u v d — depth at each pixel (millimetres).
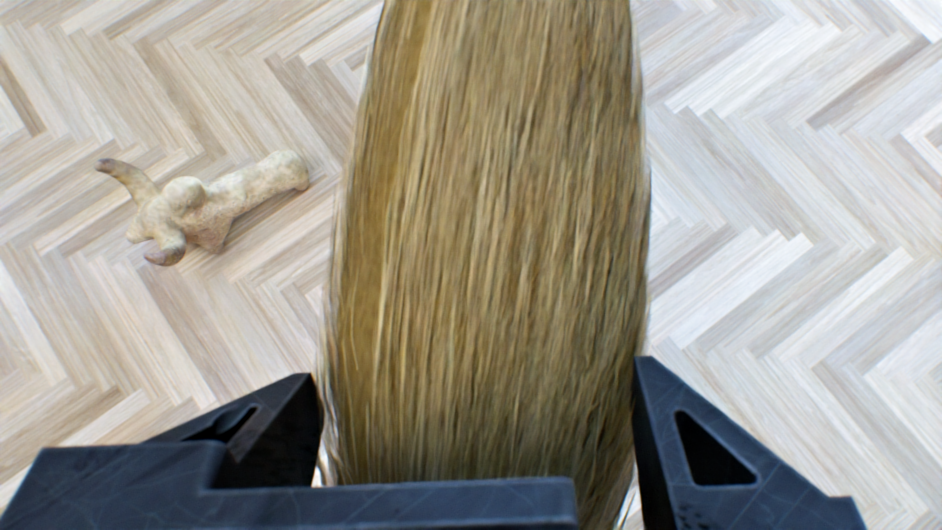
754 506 114
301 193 397
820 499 114
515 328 126
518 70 119
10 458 361
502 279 123
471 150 121
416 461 135
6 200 398
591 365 146
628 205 137
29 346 376
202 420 127
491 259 120
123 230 392
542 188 126
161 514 94
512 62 120
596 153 128
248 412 132
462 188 119
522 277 119
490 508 91
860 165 398
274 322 378
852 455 357
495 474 131
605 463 151
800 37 420
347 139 405
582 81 121
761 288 380
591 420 148
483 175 119
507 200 126
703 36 420
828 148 401
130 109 412
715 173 398
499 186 118
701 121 406
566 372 127
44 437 364
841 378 367
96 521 94
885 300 378
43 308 381
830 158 399
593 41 129
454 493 93
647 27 422
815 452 358
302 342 375
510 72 120
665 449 125
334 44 421
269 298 381
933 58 415
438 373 123
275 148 404
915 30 420
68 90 415
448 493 93
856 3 425
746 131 404
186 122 409
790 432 361
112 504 96
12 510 97
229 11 428
